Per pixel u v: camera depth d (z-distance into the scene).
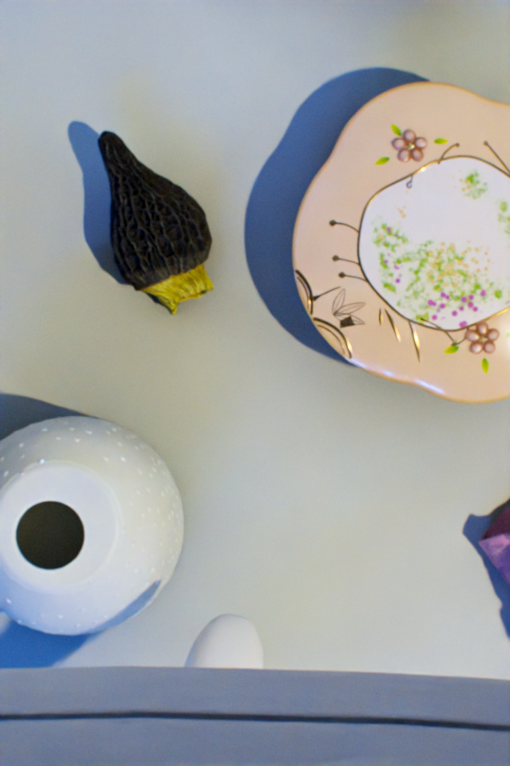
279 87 0.701
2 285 0.700
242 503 0.697
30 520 0.693
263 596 0.695
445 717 0.073
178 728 0.072
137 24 0.702
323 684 0.077
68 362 0.699
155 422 0.698
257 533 0.696
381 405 0.697
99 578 0.621
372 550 0.695
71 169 0.701
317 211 0.663
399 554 0.695
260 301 0.699
